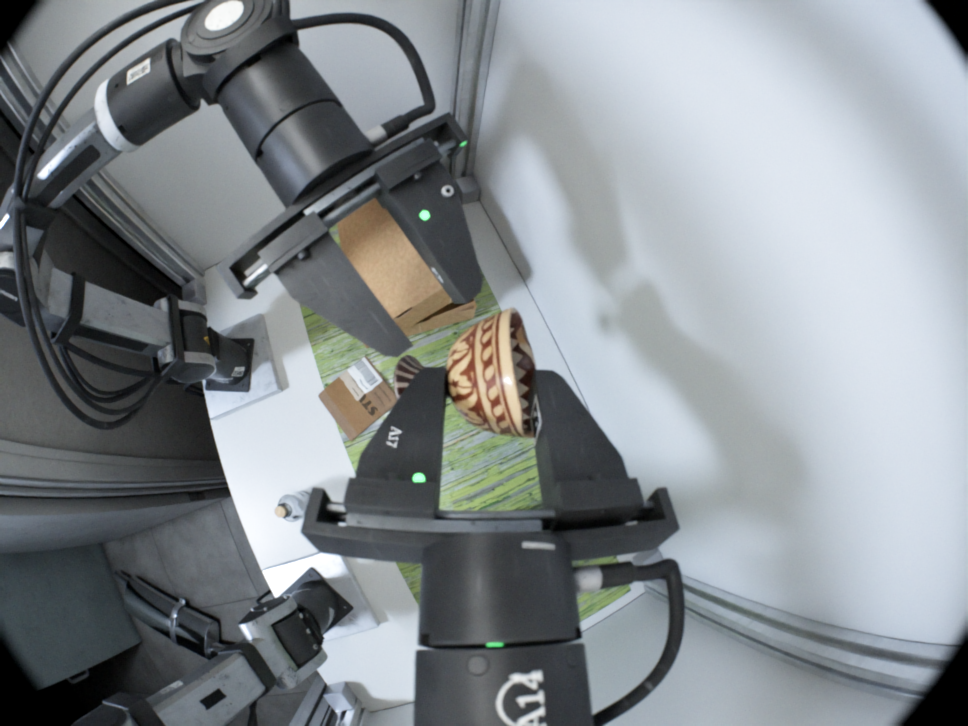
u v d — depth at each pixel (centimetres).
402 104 45.2
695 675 24.1
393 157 16.5
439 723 5.9
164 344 30.8
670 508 12.4
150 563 87.1
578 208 38.2
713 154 19.6
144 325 28.0
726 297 23.9
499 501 50.1
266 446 47.9
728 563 31.2
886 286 10.9
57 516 29.3
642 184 27.6
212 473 81.9
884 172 8.7
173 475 63.7
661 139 23.2
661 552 46.7
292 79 12.7
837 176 11.7
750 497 26.5
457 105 46.5
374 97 41.8
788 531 21.9
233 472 45.8
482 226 63.7
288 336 53.4
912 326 9.7
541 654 7.3
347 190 15.9
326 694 33.8
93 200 24.6
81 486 34.4
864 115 8.2
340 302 16.4
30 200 8.2
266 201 49.7
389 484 12.4
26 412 24.3
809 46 8.8
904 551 9.5
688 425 33.6
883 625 9.3
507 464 51.9
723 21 12.6
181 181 36.0
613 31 20.8
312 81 13.4
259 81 12.0
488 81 42.6
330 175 15.1
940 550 6.2
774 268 18.7
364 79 38.2
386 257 47.6
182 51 10.4
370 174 16.2
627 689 27.5
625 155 27.8
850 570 14.5
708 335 27.2
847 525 15.4
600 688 29.8
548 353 57.9
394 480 12.6
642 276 32.9
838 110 9.6
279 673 22.3
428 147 16.3
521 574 9.3
